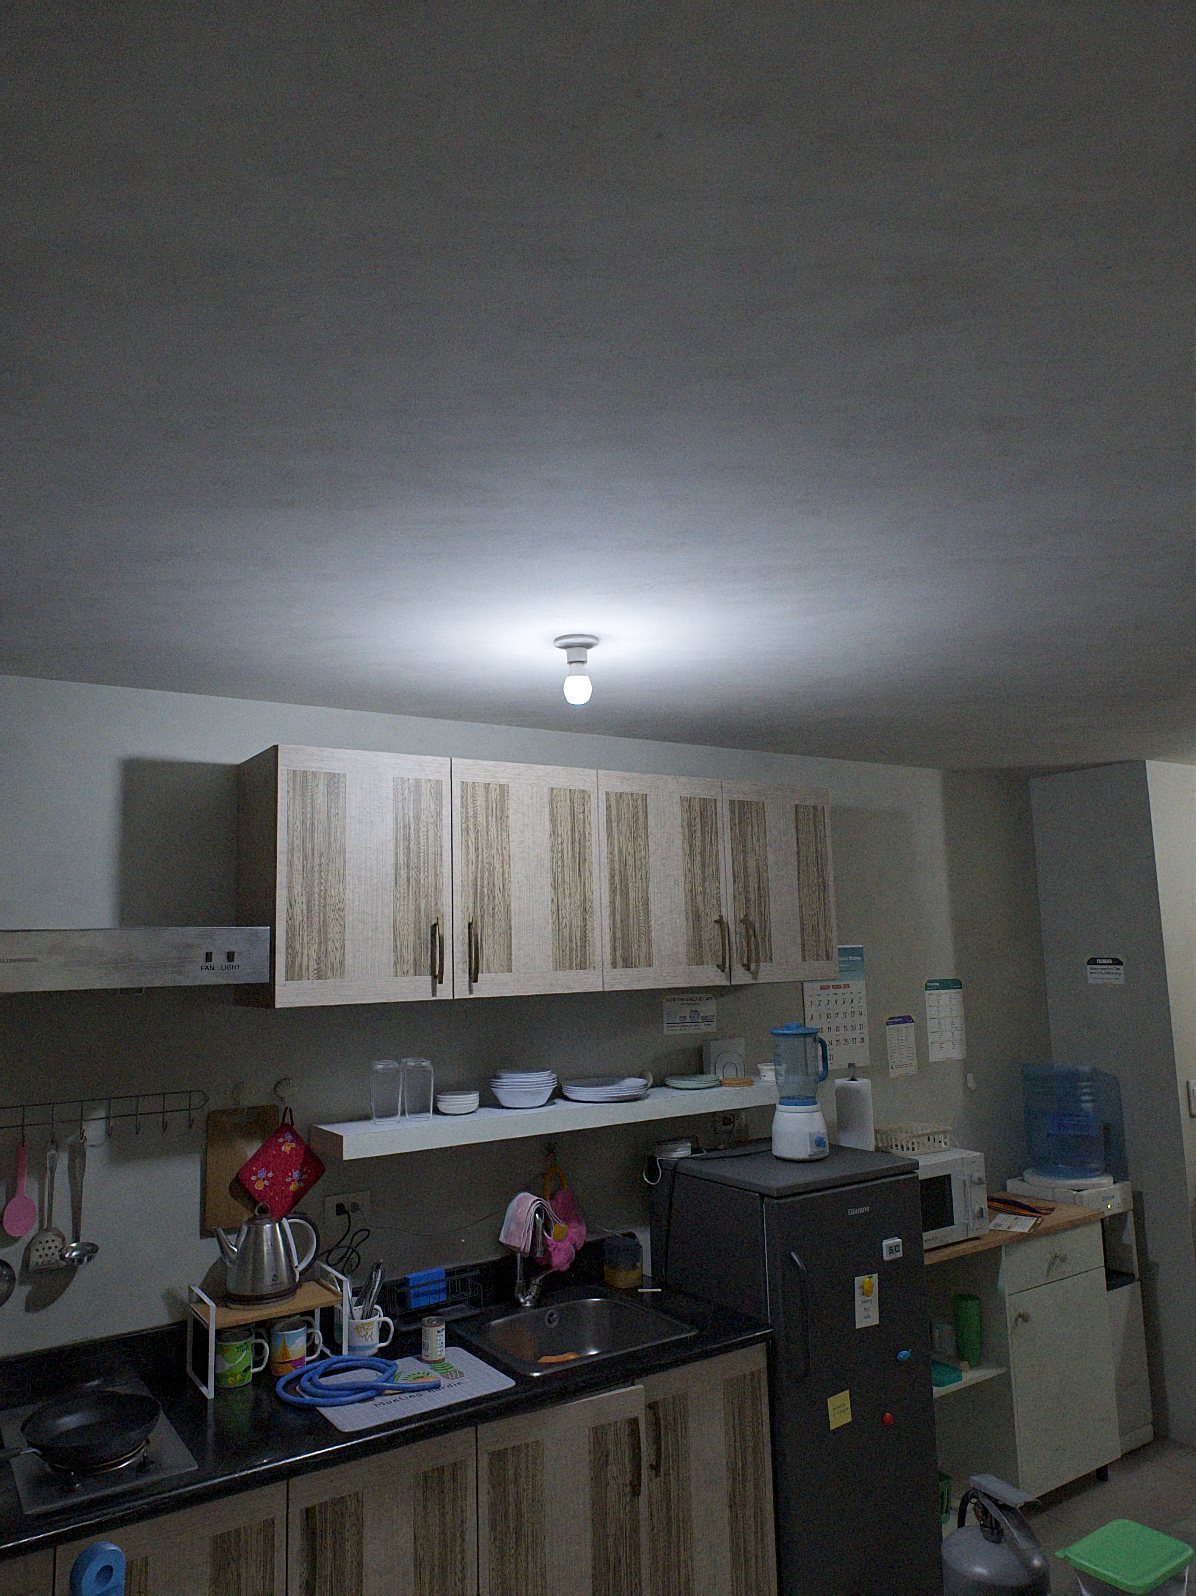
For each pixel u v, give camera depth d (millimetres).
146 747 2649
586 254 1043
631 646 2401
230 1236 2608
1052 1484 3434
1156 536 1821
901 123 887
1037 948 4432
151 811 2637
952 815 4252
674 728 3312
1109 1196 3912
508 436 1408
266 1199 2633
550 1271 2942
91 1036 2501
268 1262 2483
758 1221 2797
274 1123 2681
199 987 2644
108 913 2555
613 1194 3199
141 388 1266
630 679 2695
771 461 1501
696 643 2391
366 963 2547
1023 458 1512
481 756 3150
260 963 2354
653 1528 2478
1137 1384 3860
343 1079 2807
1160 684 2899
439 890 2672
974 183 959
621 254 1045
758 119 879
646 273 1075
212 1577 1975
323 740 2896
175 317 1128
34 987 2114
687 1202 3038
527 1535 2299
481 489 1567
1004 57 823
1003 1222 3611
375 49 801
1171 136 909
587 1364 2478
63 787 2537
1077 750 3892
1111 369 1281
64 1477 1995
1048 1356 3502
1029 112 879
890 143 909
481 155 910
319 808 2533
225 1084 2647
